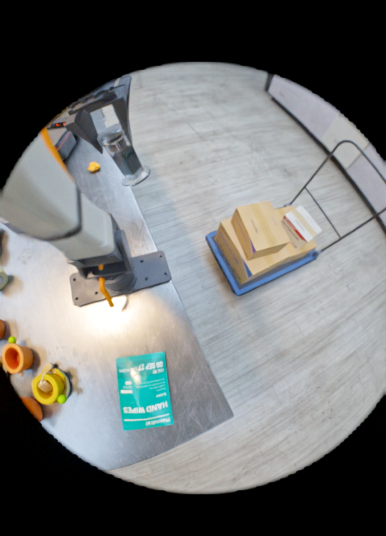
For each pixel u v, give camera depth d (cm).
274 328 129.5
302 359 125.1
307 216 105.3
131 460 28.7
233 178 165.1
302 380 120.8
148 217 144.4
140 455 29.2
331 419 114.2
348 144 158.3
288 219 103.3
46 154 11.4
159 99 193.1
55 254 38.2
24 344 32.2
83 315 35.3
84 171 45.2
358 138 144.3
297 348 127.0
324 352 128.0
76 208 16.5
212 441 104.8
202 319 126.2
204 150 172.2
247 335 126.2
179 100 195.4
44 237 15.7
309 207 165.4
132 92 195.2
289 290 139.0
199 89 208.0
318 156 190.7
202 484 95.3
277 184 169.0
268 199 162.2
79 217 16.7
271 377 119.7
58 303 35.4
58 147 40.6
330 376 123.3
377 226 171.0
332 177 182.8
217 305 130.0
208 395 33.6
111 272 30.0
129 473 93.1
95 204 42.7
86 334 34.4
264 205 97.5
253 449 105.2
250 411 112.2
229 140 180.5
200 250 140.9
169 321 36.8
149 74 215.6
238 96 211.3
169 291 38.5
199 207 151.9
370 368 127.5
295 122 207.0
